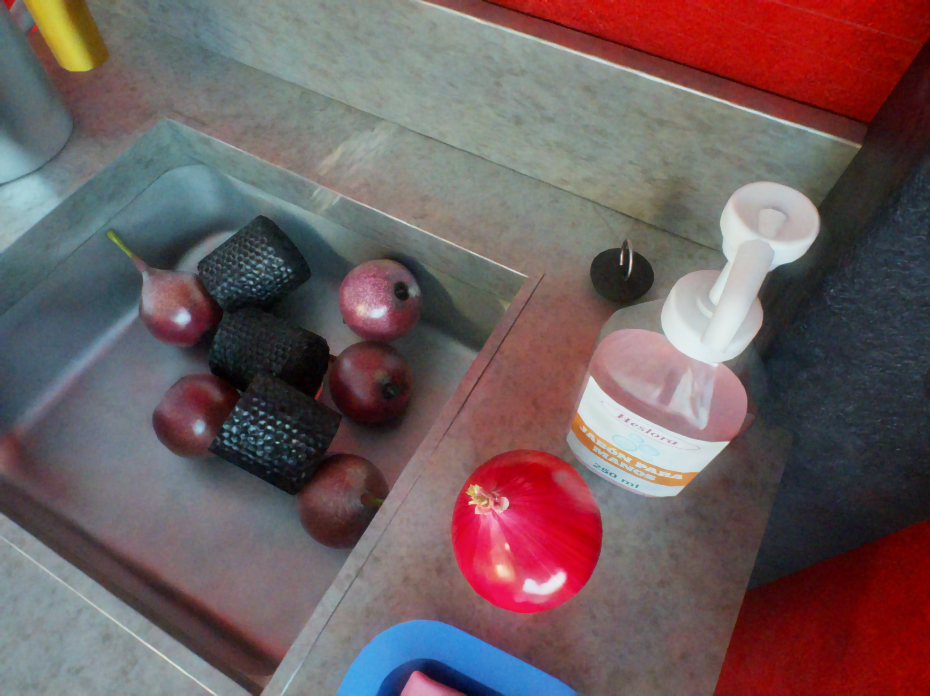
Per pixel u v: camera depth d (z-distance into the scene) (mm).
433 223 398
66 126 434
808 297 254
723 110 312
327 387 469
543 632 275
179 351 486
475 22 345
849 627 345
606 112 348
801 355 276
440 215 401
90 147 434
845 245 231
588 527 248
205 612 386
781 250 160
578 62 332
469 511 262
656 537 296
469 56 366
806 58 292
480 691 255
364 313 408
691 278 208
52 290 429
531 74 353
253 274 450
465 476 312
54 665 269
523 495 252
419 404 462
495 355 348
